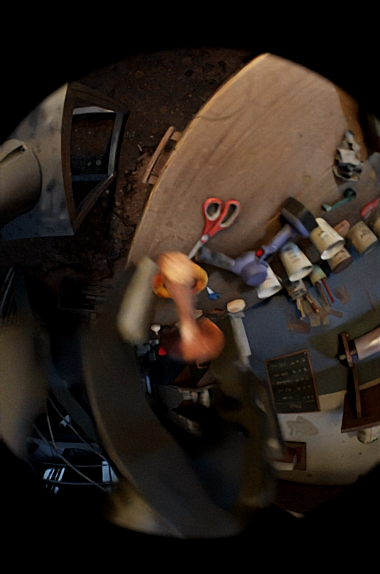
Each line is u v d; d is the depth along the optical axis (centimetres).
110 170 51.1
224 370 7.0
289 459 33.7
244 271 34.4
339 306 47.2
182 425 145.9
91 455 241.3
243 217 27.1
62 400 66.0
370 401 16.7
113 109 17.2
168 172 16.4
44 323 128.4
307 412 45.3
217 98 6.5
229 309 72.4
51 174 13.9
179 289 5.9
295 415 50.5
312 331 57.5
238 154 14.8
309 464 25.5
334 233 24.0
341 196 20.0
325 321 52.3
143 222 23.8
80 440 77.7
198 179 18.4
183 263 6.1
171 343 7.6
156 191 18.9
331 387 40.7
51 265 105.2
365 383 26.4
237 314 83.0
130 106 25.5
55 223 25.9
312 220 20.6
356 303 39.7
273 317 78.9
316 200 22.5
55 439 52.9
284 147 12.8
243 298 72.2
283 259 38.9
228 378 6.7
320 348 51.9
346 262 36.9
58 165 13.3
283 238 27.0
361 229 27.1
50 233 27.5
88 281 149.2
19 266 78.8
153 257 33.2
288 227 25.1
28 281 104.3
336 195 20.1
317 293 57.9
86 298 163.0
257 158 15.3
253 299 77.3
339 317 46.5
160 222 24.8
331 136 7.7
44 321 129.5
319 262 51.9
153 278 5.1
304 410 47.2
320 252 28.8
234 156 15.1
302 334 62.0
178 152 13.7
